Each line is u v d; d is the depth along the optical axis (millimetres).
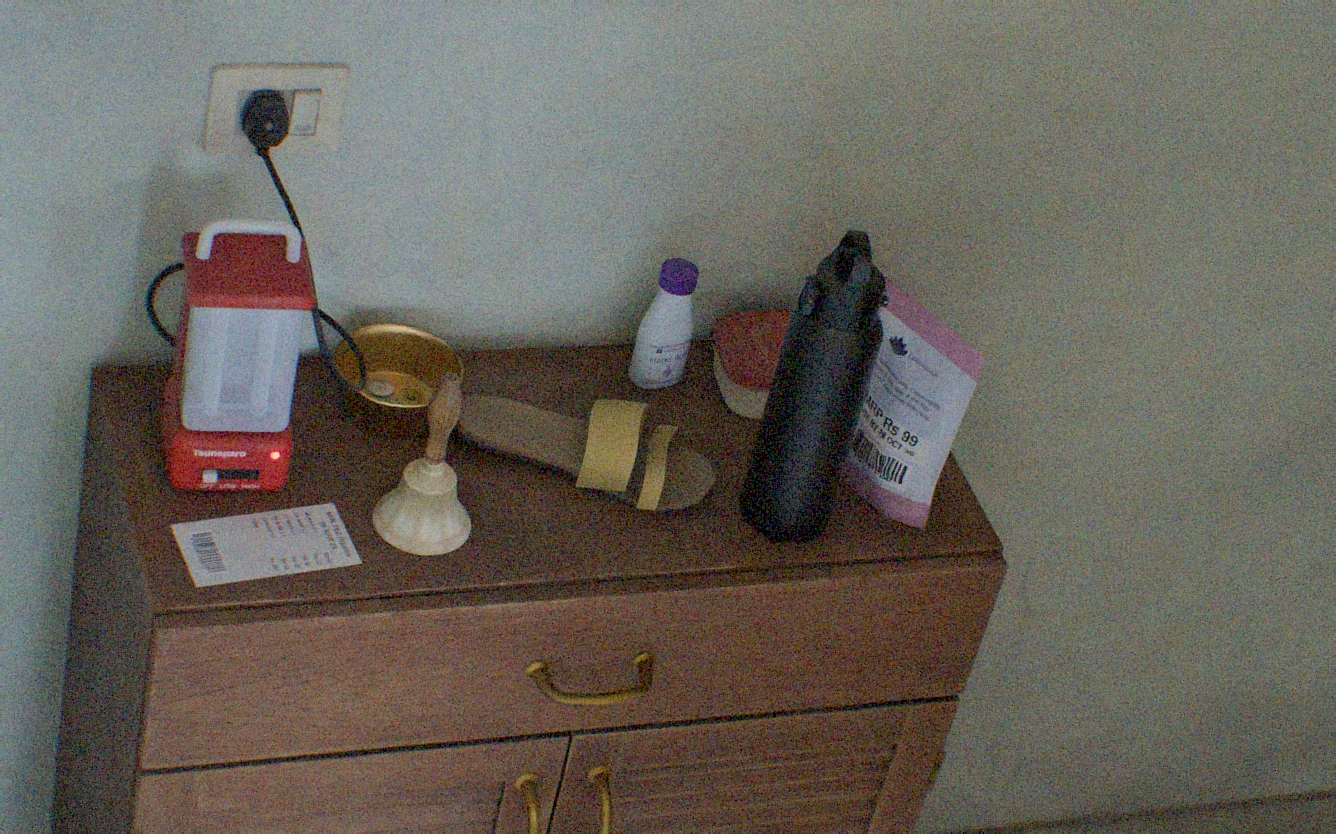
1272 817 3549
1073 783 3401
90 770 2664
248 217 2510
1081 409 2986
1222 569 3225
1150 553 3170
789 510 2522
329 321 2571
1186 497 3127
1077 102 2710
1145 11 2663
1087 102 2714
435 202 2560
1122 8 2652
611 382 2673
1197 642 3297
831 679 2618
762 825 2732
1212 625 3285
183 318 2394
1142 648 3274
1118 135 2753
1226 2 2685
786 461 2493
